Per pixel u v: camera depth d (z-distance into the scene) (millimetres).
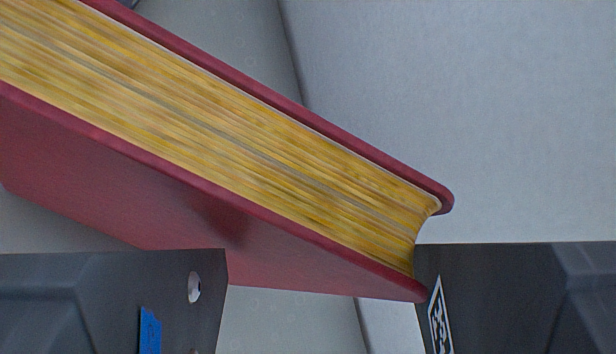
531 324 64
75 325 57
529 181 179
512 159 183
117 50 101
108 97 99
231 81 107
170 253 93
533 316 64
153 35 101
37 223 237
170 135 102
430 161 221
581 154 160
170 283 93
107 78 99
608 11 143
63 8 98
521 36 170
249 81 107
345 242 114
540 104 169
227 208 106
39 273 57
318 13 275
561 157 166
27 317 55
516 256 69
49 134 103
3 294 57
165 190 111
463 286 94
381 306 279
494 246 77
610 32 144
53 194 185
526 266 65
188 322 105
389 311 273
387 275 113
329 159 115
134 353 74
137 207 145
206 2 284
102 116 98
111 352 66
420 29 210
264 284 207
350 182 116
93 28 99
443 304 108
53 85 95
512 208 188
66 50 97
